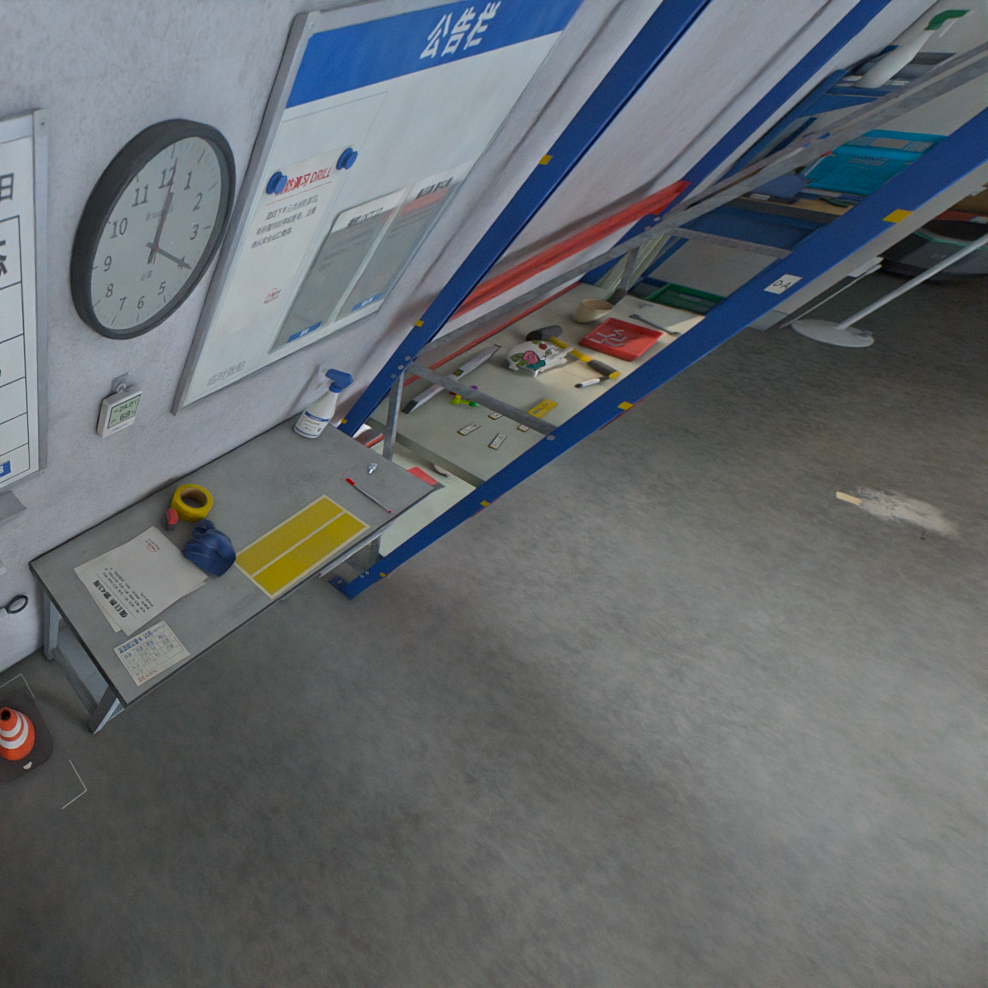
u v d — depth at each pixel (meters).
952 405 2.288
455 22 0.623
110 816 1.489
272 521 1.208
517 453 1.395
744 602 1.756
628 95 0.837
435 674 1.683
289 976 1.227
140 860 1.410
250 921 1.302
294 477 1.299
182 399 0.968
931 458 2.100
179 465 1.266
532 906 1.273
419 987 1.195
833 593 1.749
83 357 0.732
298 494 1.259
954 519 1.900
